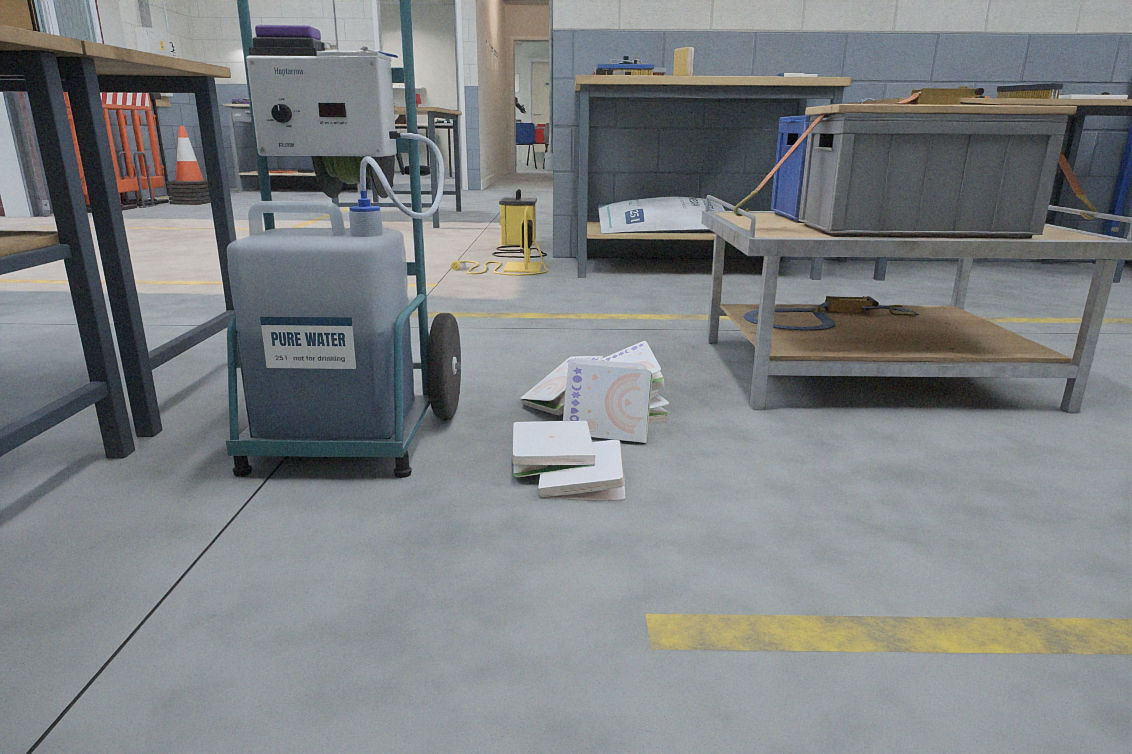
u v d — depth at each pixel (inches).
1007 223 67.00
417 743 31.89
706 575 44.18
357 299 52.40
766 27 140.54
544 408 68.09
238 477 56.13
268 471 57.15
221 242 77.34
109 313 105.51
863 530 49.34
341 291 52.20
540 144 614.12
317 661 36.76
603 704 34.15
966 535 48.83
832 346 73.32
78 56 53.40
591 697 34.57
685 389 76.19
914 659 37.25
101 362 56.50
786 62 142.53
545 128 517.48
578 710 33.79
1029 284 131.48
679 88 123.50
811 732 32.65
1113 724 33.23
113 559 45.32
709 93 123.73
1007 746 31.99
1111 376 81.44
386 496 53.40
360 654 37.28
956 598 42.18
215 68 71.23
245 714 33.40
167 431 64.55
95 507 51.51
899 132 64.24
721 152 148.08
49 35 48.49
